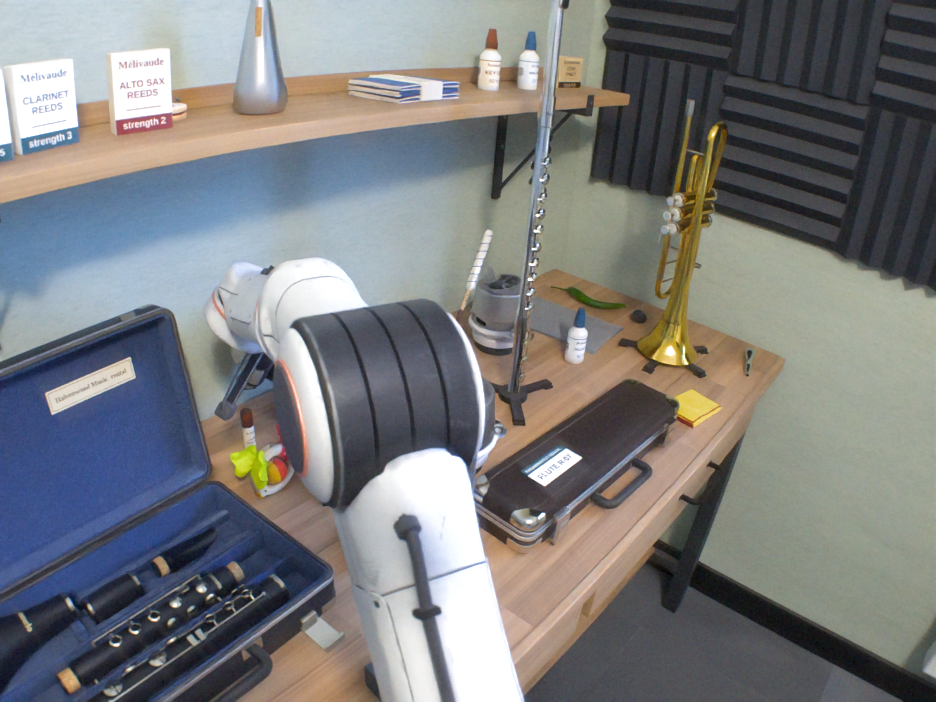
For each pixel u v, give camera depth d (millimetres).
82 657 544
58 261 733
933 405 1169
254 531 761
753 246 1345
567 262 1687
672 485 931
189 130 662
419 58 1069
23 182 502
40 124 566
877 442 1276
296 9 856
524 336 1048
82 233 746
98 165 552
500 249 1460
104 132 657
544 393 1129
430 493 322
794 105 1160
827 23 1062
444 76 1117
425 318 344
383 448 316
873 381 1248
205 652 588
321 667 630
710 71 1251
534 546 793
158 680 545
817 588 1471
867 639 1407
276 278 444
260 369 860
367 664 603
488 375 1168
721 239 1390
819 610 1483
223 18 779
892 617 1346
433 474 324
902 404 1215
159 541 738
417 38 1048
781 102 1176
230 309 633
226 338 690
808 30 1099
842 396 1305
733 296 1414
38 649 581
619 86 1412
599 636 1573
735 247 1374
